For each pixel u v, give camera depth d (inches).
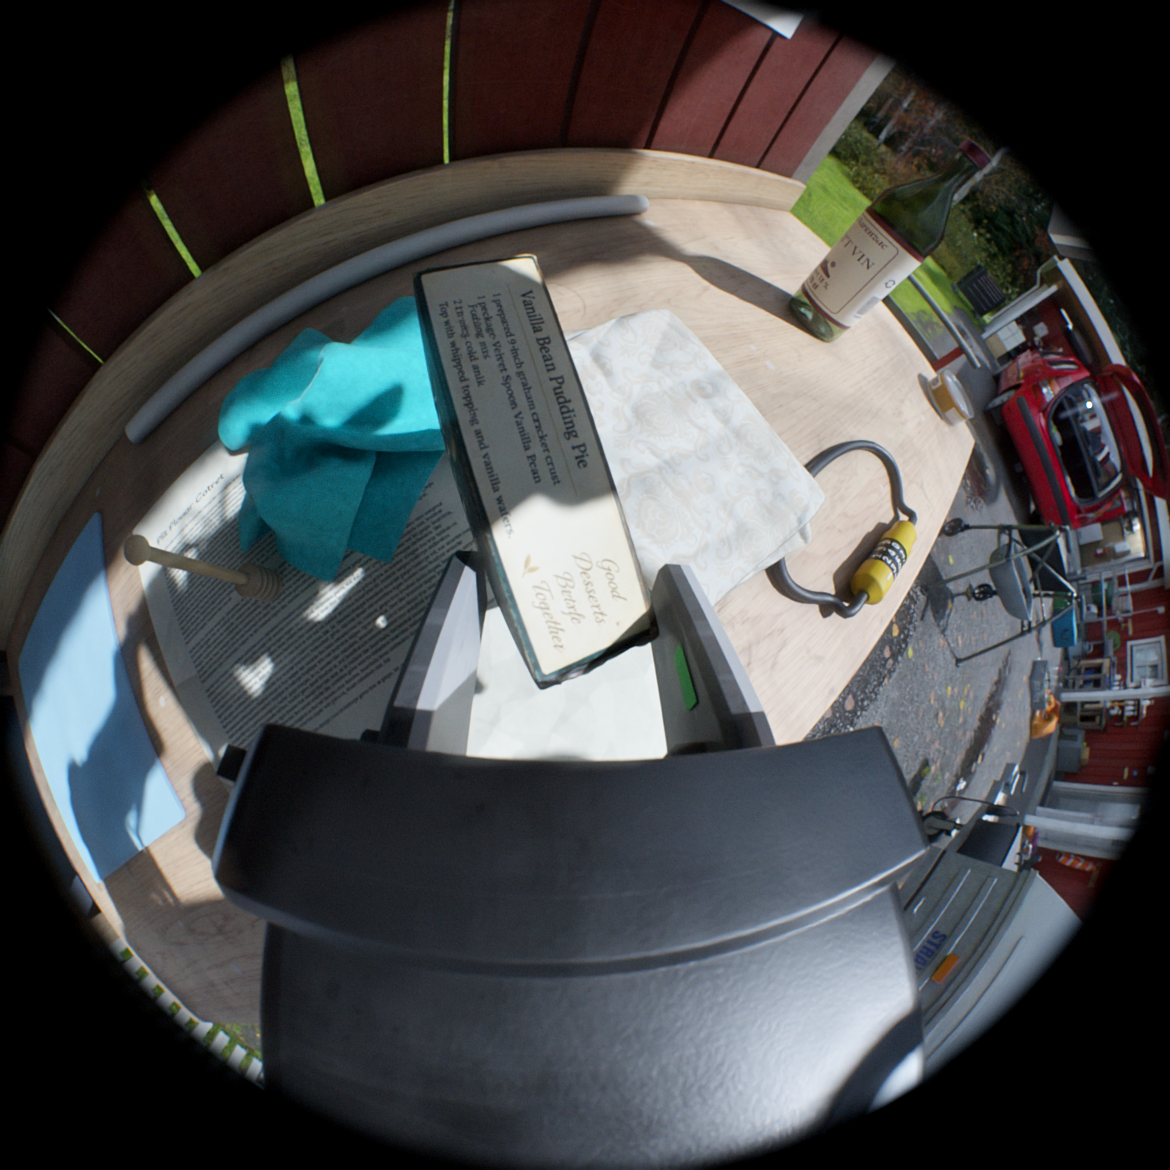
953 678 53.27
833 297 9.95
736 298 11.50
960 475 13.66
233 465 6.91
